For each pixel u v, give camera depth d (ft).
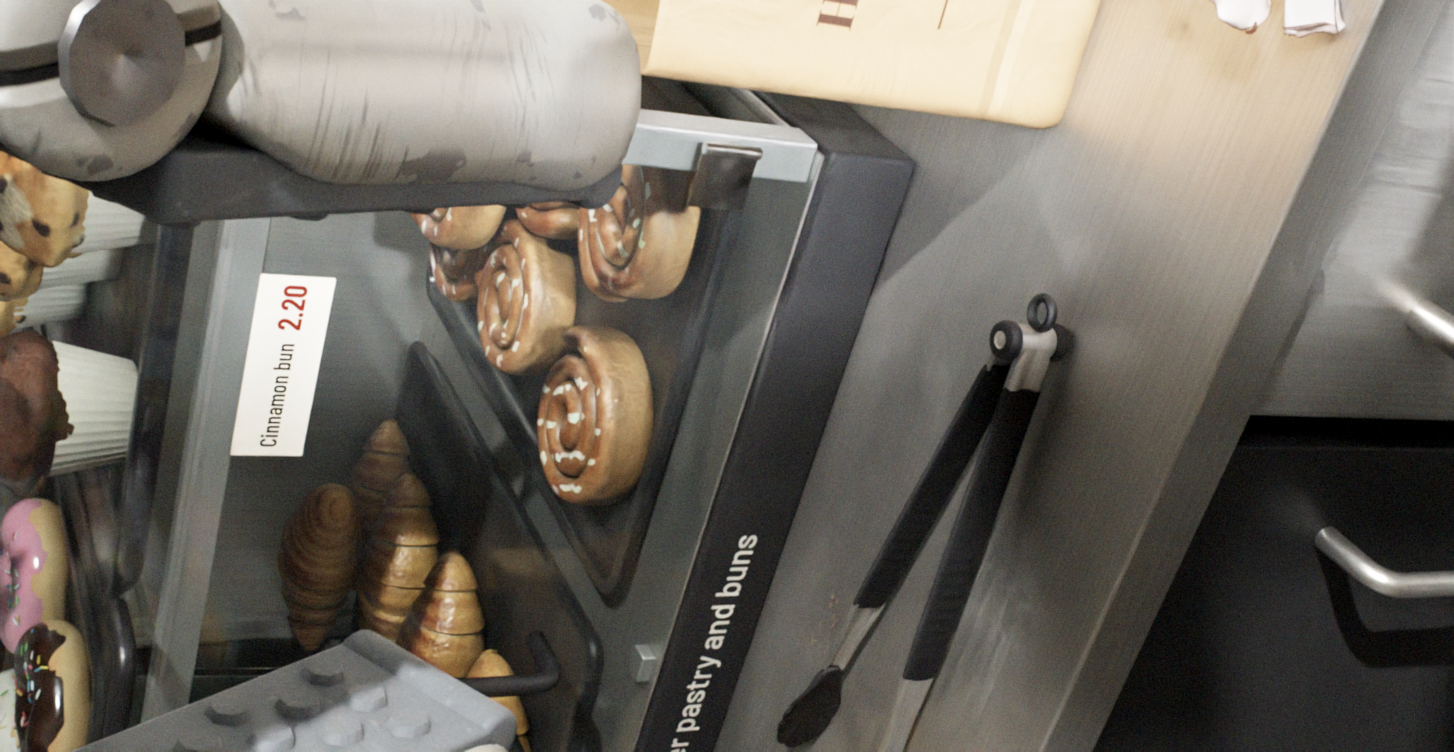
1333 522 2.375
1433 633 2.643
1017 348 2.206
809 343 2.650
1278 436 2.267
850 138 2.565
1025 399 2.255
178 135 0.254
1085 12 2.205
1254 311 1.998
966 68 2.166
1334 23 1.872
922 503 2.421
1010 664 2.336
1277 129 1.948
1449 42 1.976
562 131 0.326
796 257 2.560
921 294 2.543
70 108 0.236
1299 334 2.132
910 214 2.574
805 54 2.050
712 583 2.830
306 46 0.272
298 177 0.281
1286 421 2.320
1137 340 2.137
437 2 0.299
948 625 2.403
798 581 2.821
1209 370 2.029
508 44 0.313
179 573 2.408
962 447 2.368
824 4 2.033
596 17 0.329
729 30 1.992
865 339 2.670
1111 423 2.174
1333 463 2.303
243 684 0.384
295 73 0.271
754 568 2.854
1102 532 2.183
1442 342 2.158
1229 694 2.487
